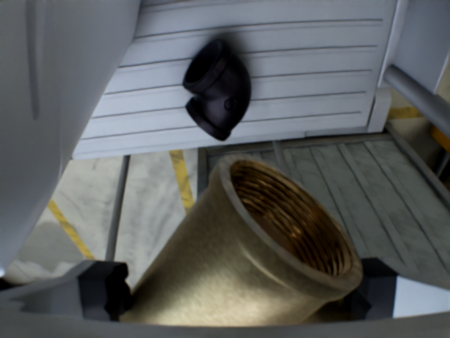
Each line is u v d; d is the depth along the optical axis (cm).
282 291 5.8
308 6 26.8
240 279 5.9
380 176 128.4
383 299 7.2
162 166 170.7
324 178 129.7
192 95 32.9
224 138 30.4
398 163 134.2
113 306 7.9
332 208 116.6
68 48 8.9
